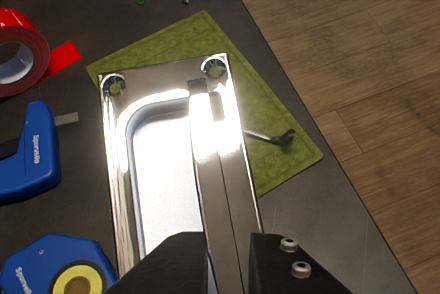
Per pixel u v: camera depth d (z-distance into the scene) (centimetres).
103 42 69.0
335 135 162.4
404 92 169.5
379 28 185.5
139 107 21.6
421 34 182.6
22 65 64.2
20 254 48.8
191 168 21.9
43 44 62.1
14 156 57.0
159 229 21.0
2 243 54.2
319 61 179.2
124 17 71.3
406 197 149.4
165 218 21.2
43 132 58.5
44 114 59.8
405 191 150.4
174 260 16.0
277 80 63.4
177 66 22.2
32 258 48.5
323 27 187.7
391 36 183.1
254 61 65.3
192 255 16.3
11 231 54.9
